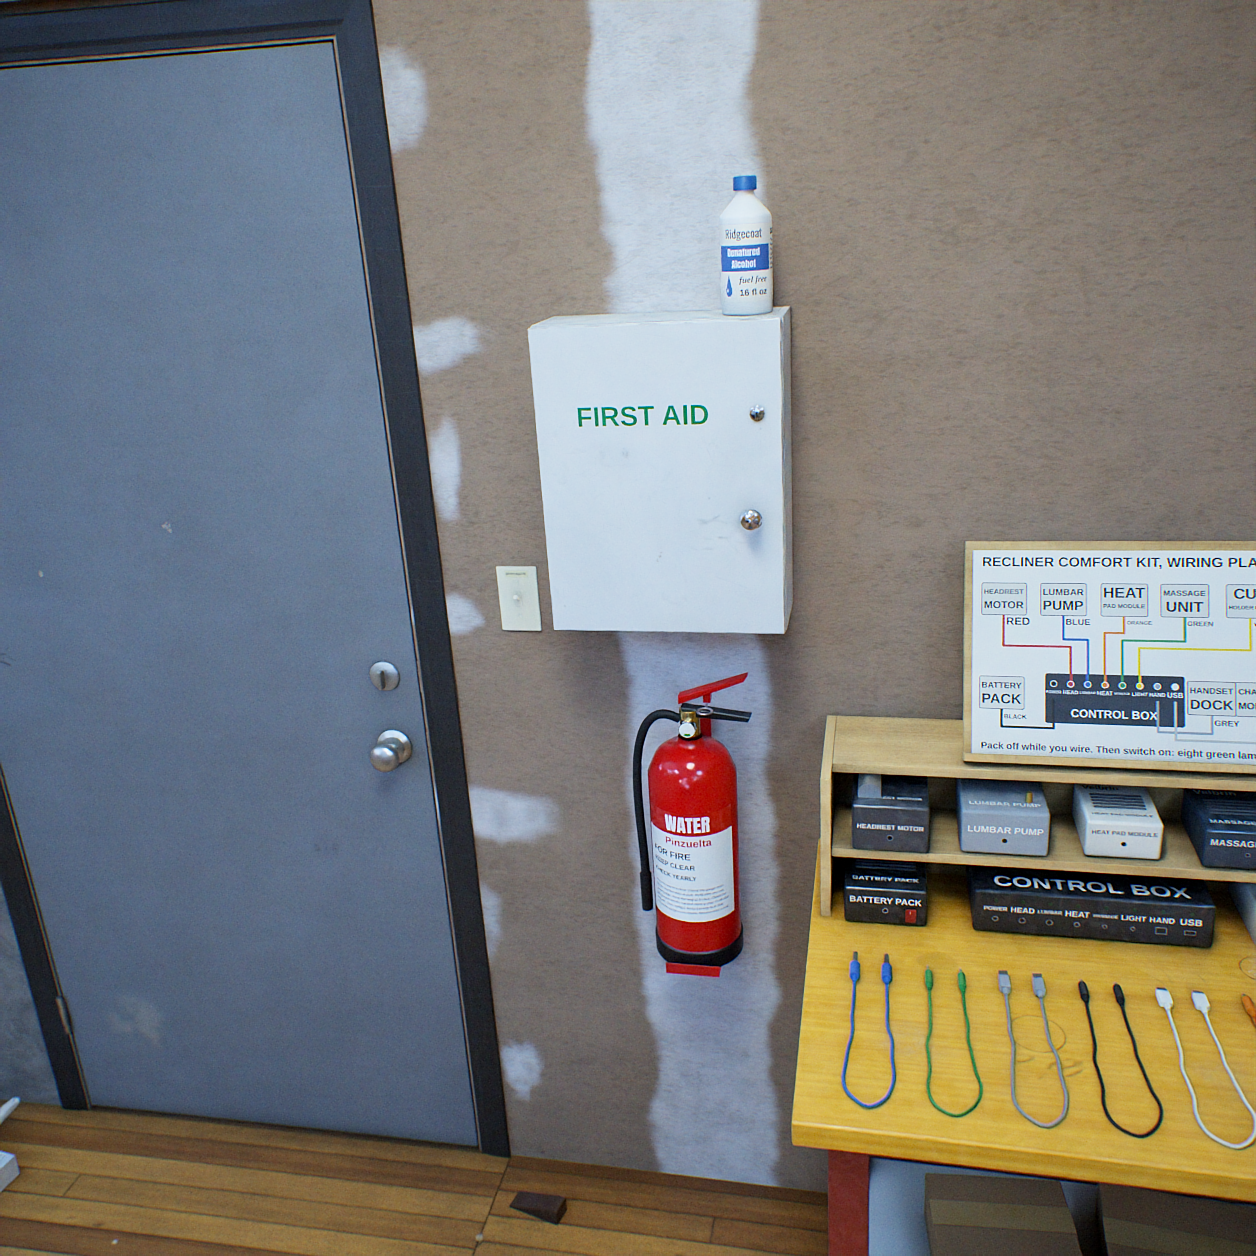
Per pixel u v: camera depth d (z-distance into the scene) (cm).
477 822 212.7
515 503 189.2
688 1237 218.5
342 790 216.4
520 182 171.4
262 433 194.1
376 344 184.6
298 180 178.0
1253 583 163.5
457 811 211.9
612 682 197.1
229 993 239.9
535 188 171.2
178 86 176.8
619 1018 221.8
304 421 191.8
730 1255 214.4
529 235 173.8
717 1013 216.7
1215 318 159.1
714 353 159.2
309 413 191.1
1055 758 165.5
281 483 196.6
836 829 176.6
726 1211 223.5
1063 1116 135.9
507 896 217.2
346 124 173.6
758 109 161.4
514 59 165.7
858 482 176.6
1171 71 150.3
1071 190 157.2
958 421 170.5
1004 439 170.1
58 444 202.7
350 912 226.1
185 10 172.0
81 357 196.0
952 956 165.1
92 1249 225.0
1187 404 163.5
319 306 184.3
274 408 192.0
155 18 173.3
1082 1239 195.2
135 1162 244.6
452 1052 233.3
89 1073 256.3
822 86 158.8
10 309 195.5
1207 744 162.6
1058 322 163.2
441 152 172.2
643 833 192.9
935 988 158.8
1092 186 156.5
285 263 183.0
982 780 173.7
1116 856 164.7
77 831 232.8
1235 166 152.5
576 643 195.9
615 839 207.9
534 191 171.4
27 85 181.5
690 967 192.2
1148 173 154.7
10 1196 238.6
